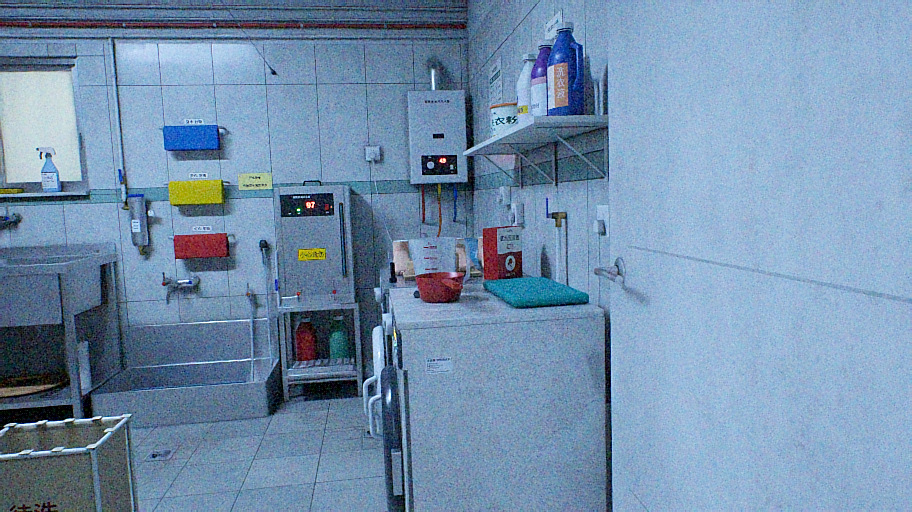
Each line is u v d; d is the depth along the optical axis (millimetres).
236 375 3805
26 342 3647
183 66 3632
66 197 3605
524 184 2643
